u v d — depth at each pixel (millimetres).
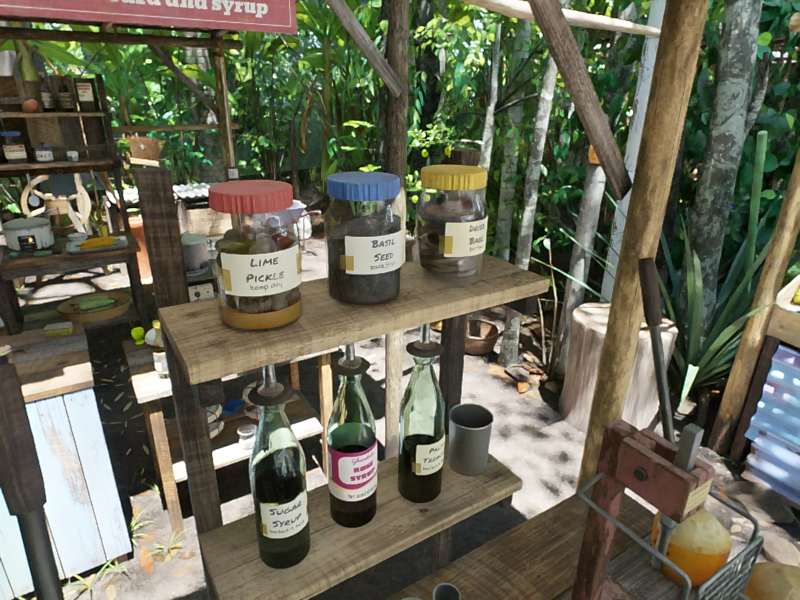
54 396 1738
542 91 2902
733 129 2934
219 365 505
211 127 4022
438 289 687
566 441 2858
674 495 770
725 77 2898
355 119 7481
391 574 2066
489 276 737
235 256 523
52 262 3178
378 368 3571
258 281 534
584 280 3297
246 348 527
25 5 1320
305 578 689
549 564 1123
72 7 1371
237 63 6646
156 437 2011
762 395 2521
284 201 532
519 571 1106
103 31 3453
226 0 1555
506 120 4692
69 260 3223
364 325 584
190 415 687
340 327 575
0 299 3117
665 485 780
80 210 5464
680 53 1039
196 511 741
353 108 7382
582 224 3179
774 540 2182
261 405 610
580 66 992
